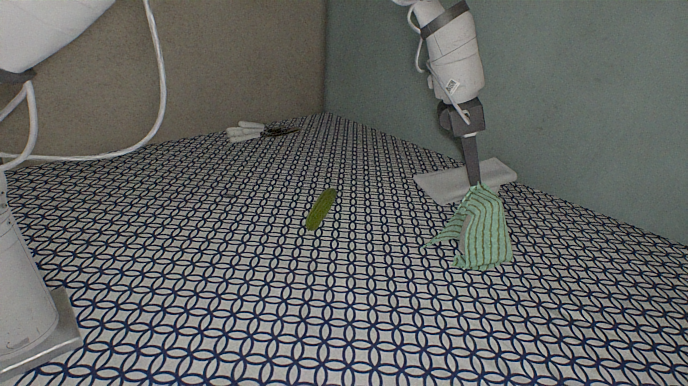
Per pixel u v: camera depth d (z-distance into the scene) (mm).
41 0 257
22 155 328
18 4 253
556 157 1003
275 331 509
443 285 617
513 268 671
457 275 643
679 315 589
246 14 1273
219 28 1229
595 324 560
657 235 811
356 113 1546
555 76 947
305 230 738
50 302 464
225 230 719
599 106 895
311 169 1008
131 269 602
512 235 772
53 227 691
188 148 1085
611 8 824
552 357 500
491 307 578
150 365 450
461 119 521
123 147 1171
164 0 1086
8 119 951
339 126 1377
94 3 280
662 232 874
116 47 1050
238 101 1387
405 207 850
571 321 562
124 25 1042
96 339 478
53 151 1046
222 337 494
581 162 960
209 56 1243
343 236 727
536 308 582
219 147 1108
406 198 891
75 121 1054
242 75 1355
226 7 1217
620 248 754
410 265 659
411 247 709
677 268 705
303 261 649
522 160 1075
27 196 784
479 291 609
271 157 1065
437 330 529
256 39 1336
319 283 601
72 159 377
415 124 1330
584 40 878
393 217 806
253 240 696
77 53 994
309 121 1409
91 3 278
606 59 857
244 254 656
